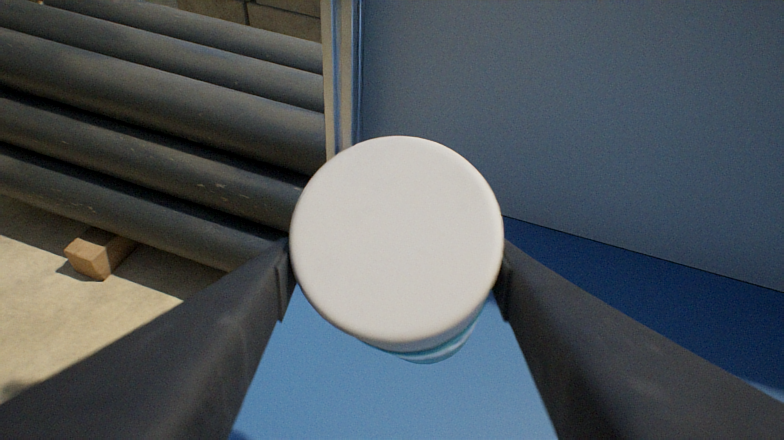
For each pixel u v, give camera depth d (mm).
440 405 538
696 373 86
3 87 1492
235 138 1248
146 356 90
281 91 1340
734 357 602
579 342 96
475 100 635
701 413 75
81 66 1331
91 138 1363
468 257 137
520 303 124
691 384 82
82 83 1325
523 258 139
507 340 598
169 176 1318
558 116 613
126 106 1309
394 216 142
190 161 1311
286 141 1210
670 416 75
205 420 85
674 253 691
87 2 1601
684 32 510
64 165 1471
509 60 587
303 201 147
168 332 99
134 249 1594
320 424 516
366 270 139
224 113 1241
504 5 548
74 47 1405
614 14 519
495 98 625
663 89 553
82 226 1655
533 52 572
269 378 547
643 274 683
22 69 1363
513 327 132
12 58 1367
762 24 485
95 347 1362
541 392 107
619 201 665
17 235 1613
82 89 1328
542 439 520
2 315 1413
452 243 138
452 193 142
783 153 557
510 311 135
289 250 144
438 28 589
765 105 531
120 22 1578
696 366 88
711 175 600
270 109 1237
